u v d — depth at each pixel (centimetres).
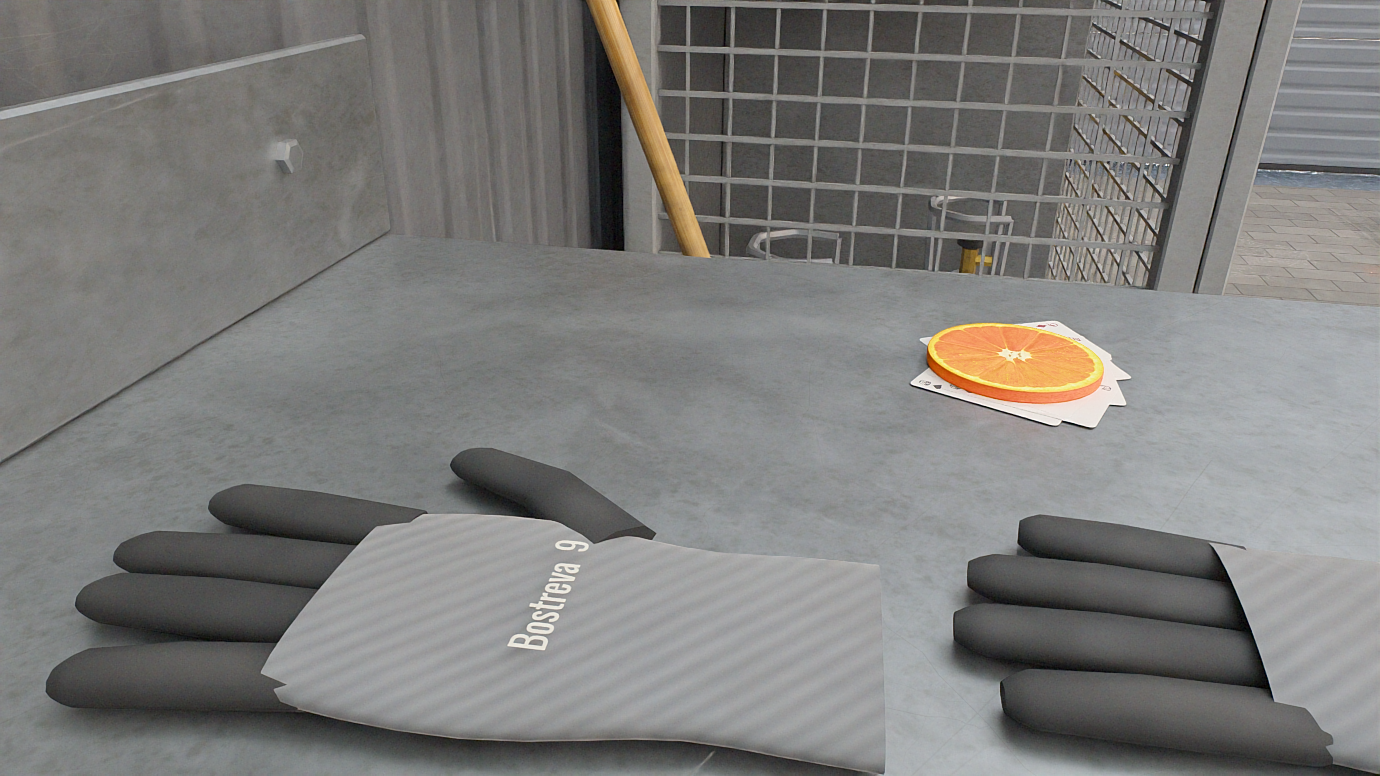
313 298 51.6
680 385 42.4
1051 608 28.1
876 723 23.1
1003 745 24.1
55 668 24.8
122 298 40.7
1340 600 27.0
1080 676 24.6
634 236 118.0
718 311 50.3
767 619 26.0
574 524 30.5
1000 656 26.2
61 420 38.3
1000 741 24.2
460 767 23.3
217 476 35.3
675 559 28.7
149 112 41.2
